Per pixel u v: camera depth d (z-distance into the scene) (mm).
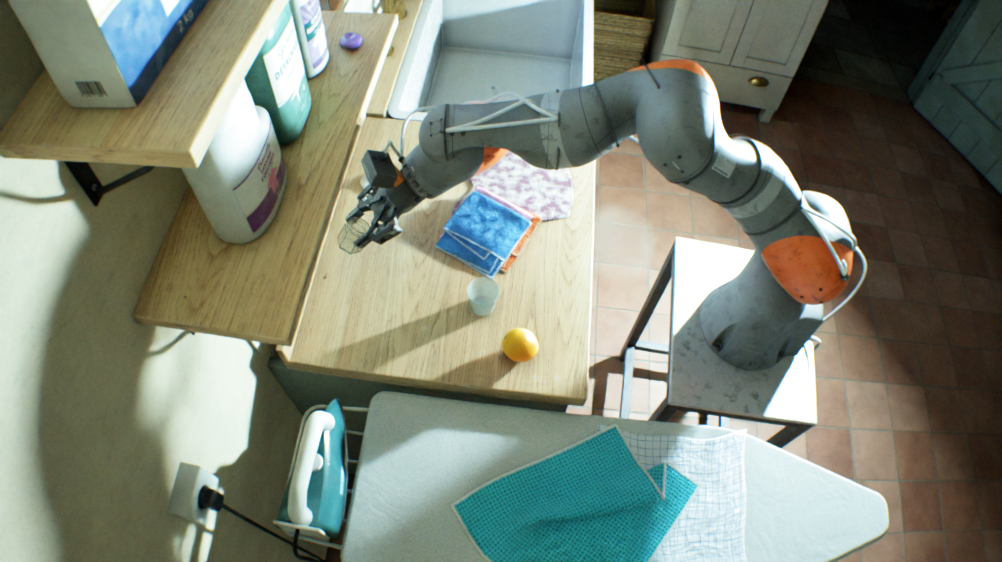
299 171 841
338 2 1367
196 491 861
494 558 1026
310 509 1005
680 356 1412
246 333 711
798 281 1072
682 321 1461
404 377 1169
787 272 1075
